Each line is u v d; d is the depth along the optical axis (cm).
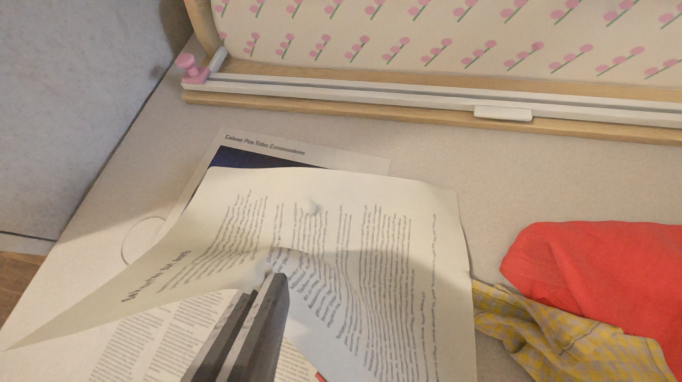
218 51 34.4
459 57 29.0
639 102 25.0
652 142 25.4
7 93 23.7
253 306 9.0
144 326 22.7
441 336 19.2
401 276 22.3
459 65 29.7
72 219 28.4
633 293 19.2
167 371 21.0
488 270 22.1
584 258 20.3
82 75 29.4
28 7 24.2
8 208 24.8
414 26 27.6
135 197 28.9
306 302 13.1
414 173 26.9
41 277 25.7
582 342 17.2
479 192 25.3
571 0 23.9
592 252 20.4
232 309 8.9
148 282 11.9
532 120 27.0
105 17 30.9
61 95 27.7
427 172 26.8
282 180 23.8
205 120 33.1
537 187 24.9
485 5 25.4
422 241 22.7
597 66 26.8
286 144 30.0
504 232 23.4
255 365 6.9
